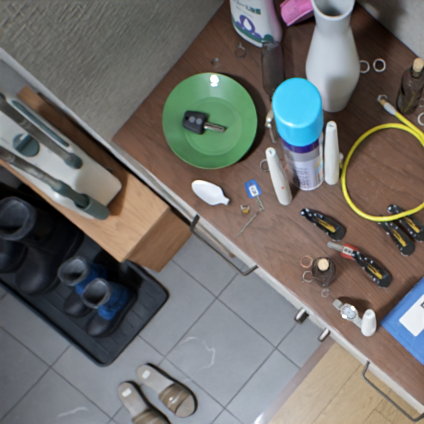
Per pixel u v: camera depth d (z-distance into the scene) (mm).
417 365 694
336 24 526
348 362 1542
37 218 1311
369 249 700
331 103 667
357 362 1542
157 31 648
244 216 702
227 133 699
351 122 708
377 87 710
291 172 655
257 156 705
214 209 702
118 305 1448
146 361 1539
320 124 535
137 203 1257
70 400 1533
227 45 712
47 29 541
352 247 698
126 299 1471
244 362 1540
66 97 601
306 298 697
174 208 1503
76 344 1514
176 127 692
